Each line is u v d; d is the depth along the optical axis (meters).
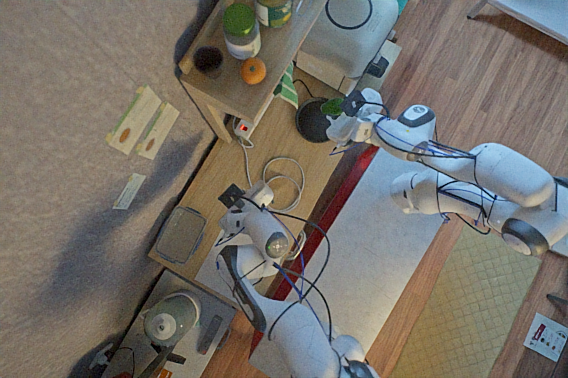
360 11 1.085
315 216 2.158
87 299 1.036
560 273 2.127
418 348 2.062
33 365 0.931
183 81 0.801
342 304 1.412
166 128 0.919
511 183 0.795
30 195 0.580
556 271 2.128
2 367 0.787
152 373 1.270
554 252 2.143
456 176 0.945
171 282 1.665
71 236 0.767
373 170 1.483
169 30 0.702
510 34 2.322
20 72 0.445
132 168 0.865
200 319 1.645
